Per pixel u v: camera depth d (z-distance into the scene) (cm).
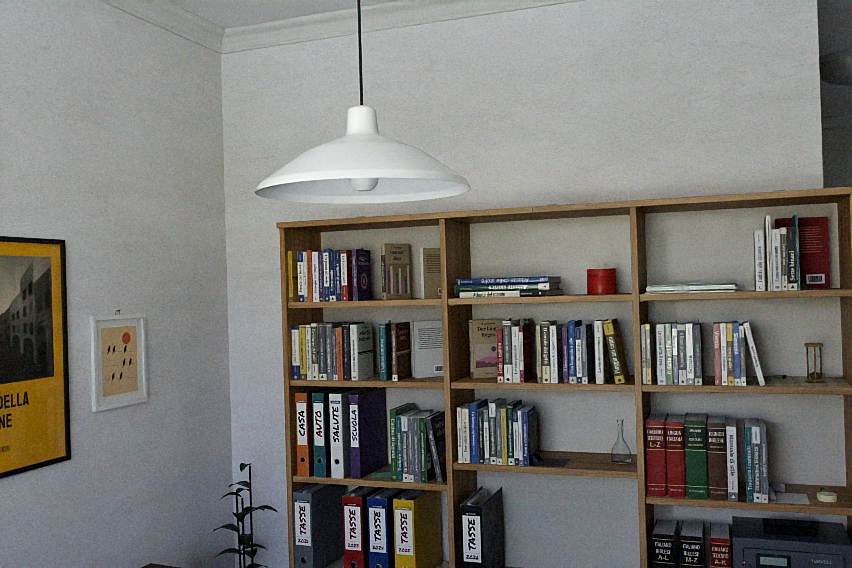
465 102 323.5
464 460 293.1
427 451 299.3
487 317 318.4
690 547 266.9
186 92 338.6
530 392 312.6
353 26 337.8
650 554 280.8
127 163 303.8
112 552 290.3
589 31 306.5
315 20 340.1
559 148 310.6
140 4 309.1
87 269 283.2
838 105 551.6
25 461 255.0
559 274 308.6
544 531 311.0
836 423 276.1
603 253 302.9
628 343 299.9
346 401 313.0
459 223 308.7
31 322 258.8
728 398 288.0
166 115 326.0
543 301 281.2
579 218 305.9
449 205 326.0
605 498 303.0
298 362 316.5
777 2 284.0
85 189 283.4
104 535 286.9
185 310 333.7
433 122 328.2
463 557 287.3
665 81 297.1
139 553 303.5
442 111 326.8
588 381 279.4
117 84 300.0
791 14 282.5
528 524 313.1
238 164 359.8
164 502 317.7
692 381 265.8
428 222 309.0
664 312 295.5
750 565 261.3
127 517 298.1
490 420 289.6
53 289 267.7
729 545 263.2
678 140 295.6
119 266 298.2
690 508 292.6
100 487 285.8
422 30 329.7
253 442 357.7
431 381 297.6
